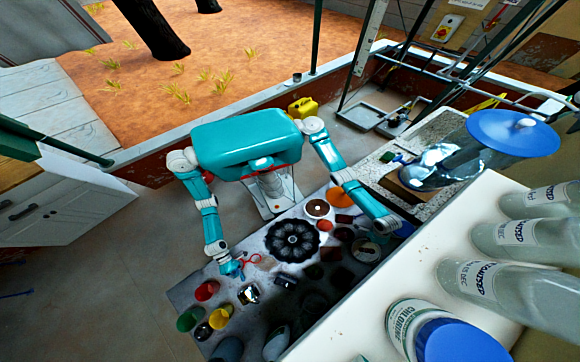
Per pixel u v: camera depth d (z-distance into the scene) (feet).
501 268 0.772
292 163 2.964
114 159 4.752
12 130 3.123
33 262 5.190
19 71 10.644
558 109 5.252
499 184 1.347
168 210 5.895
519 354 0.862
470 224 1.203
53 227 4.788
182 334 4.277
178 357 4.073
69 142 7.582
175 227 5.600
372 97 8.537
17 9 2.316
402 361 0.878
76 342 4.256
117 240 5.444
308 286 2.645
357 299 1.009
